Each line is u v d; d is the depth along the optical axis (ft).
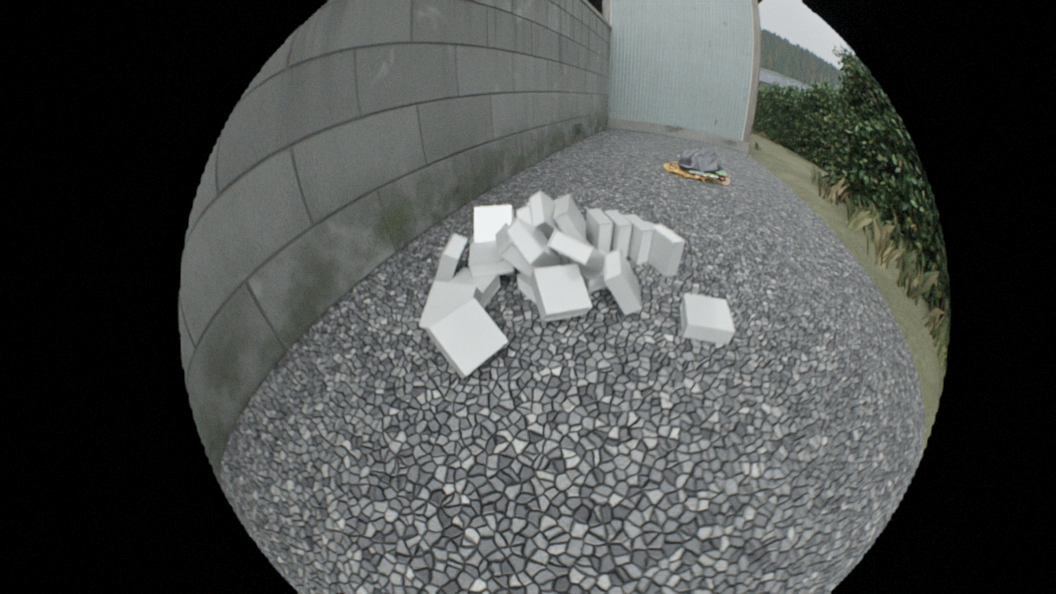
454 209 3.051
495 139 3.411
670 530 0.865
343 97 1.327
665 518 0.904
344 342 1.565
